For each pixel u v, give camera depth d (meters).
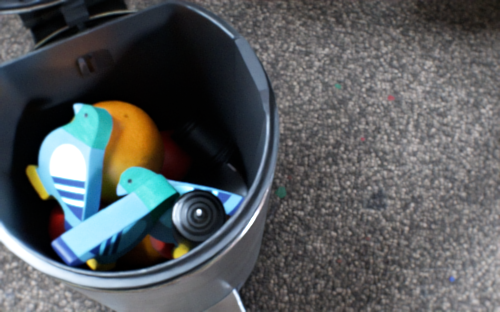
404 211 0.685
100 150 0.443
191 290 0.454
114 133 0.454
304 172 0.697
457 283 0.661
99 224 0.390
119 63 0.472
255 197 0.392
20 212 0.440
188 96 0.565
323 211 0.684
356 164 0.701
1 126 0.440
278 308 0.651
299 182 0.694
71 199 0.437
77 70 0.456
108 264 0.422
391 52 0.746
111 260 0.421
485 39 0.754
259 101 0.408
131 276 0.375
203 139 0.552
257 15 0.758
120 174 0.456
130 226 0.402
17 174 0.473
